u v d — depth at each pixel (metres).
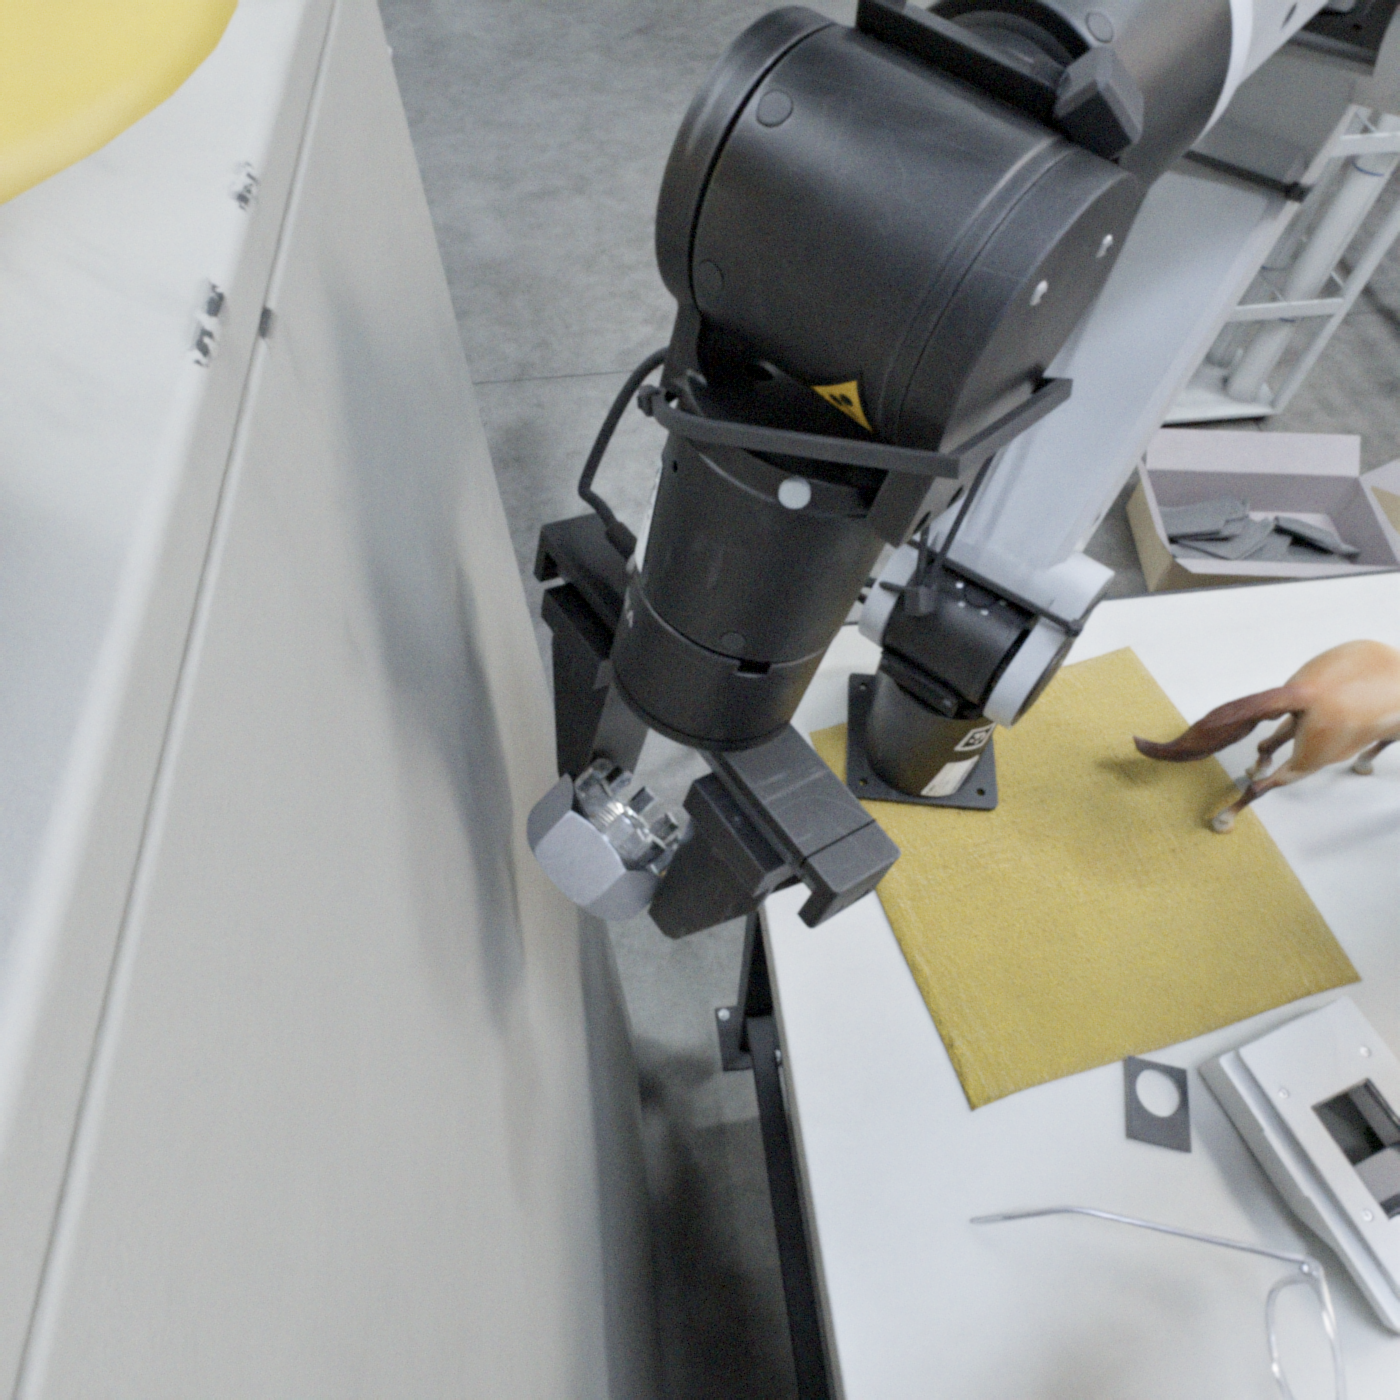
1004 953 0.508
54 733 0.098
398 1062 0.192
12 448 0.122
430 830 0.239
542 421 2.088
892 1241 0.436
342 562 0.188
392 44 3.122
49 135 0.162
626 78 2.981
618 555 0.298
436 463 0.296
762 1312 1.172
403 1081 0.194
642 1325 0.866
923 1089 0.472
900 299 0.153
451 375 0.341
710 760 0.263
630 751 0.338
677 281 0.185
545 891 0.465
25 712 0.100
